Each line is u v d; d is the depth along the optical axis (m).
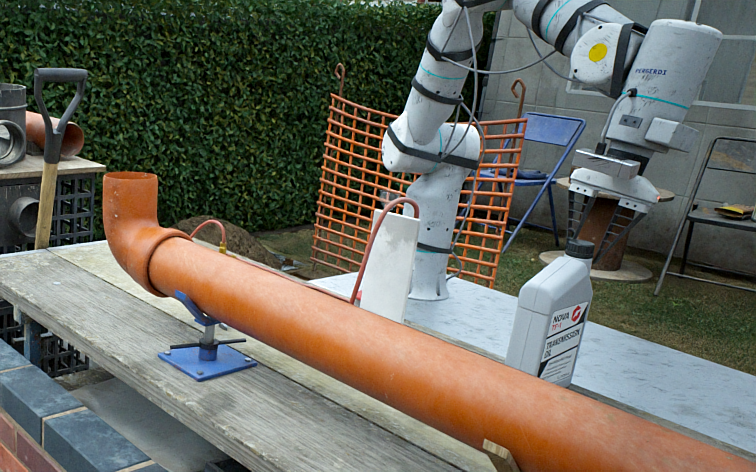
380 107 5.197
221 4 4.170
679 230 4.057
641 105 1.204
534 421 0.859
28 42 3.648
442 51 1.651
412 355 0.992
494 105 5.392
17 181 2.259
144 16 4.105
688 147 1.219
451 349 0.979
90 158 3.977
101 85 3.889
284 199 4.949
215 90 4.368
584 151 1.241
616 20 1.367
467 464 1.108
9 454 1.619
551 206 4.799
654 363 1.598
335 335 1.082
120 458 1.336
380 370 1.017
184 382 1.324
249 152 4.688
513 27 5.206
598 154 1.227
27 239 2.328
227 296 1.256
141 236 1.464
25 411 1.518
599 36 1.271
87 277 1.846
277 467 1.087
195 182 4.588
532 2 1.484
